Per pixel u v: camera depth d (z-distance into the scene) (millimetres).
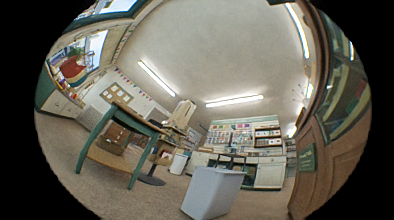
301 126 446
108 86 1911
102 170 374
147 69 1981
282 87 1532
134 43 1351
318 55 118
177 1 512
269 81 1542
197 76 1944
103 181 239
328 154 116
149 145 658
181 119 1412
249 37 968
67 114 540
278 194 545
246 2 396
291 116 2126
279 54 1018
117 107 507
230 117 3003
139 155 2287
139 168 507
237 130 2585
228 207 323
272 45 939
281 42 822
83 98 1241
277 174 961
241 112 2632
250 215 200
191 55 1523
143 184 562
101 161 313
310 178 155
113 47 1162
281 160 1121
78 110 933
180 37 1212
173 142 1164
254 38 954
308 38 477
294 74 1183
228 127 2814
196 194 380
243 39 1031
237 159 1619
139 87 2808
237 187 458
